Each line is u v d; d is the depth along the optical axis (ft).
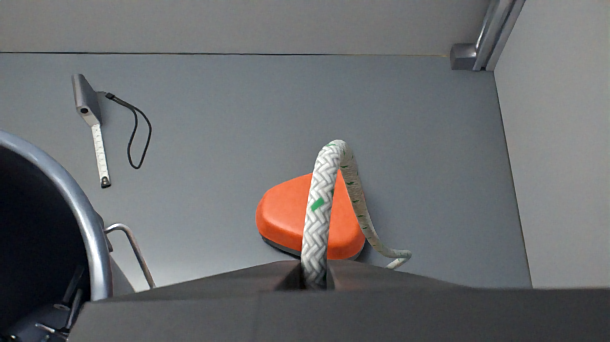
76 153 2.063
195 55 2.310
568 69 1.479
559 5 1.549
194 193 1.947
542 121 1.658
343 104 2.135
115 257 1.826
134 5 2.064
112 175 2.003
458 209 1.869
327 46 2.232
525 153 1.801
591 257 1.323
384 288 0.189
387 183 1.935
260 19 2.103
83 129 2.123
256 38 2.207
